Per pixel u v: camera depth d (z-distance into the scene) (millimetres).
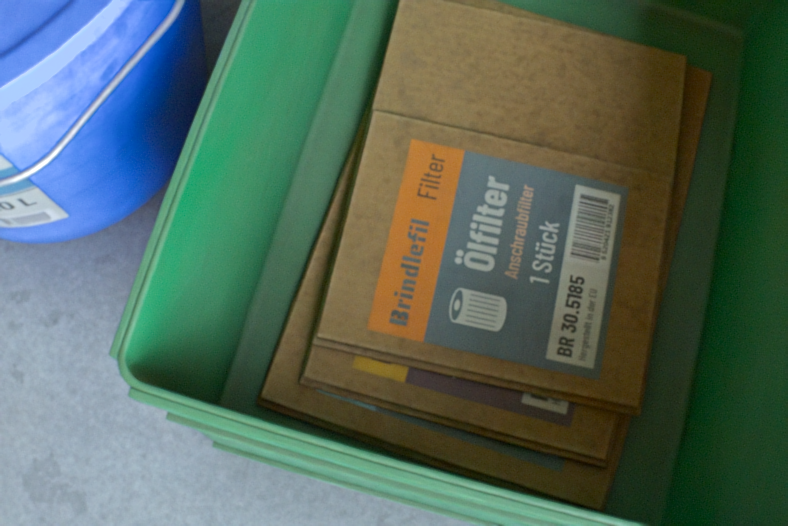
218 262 485
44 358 592
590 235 586
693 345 590
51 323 599
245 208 513
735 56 655
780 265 472
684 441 562
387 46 653
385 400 565
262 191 543
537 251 583
